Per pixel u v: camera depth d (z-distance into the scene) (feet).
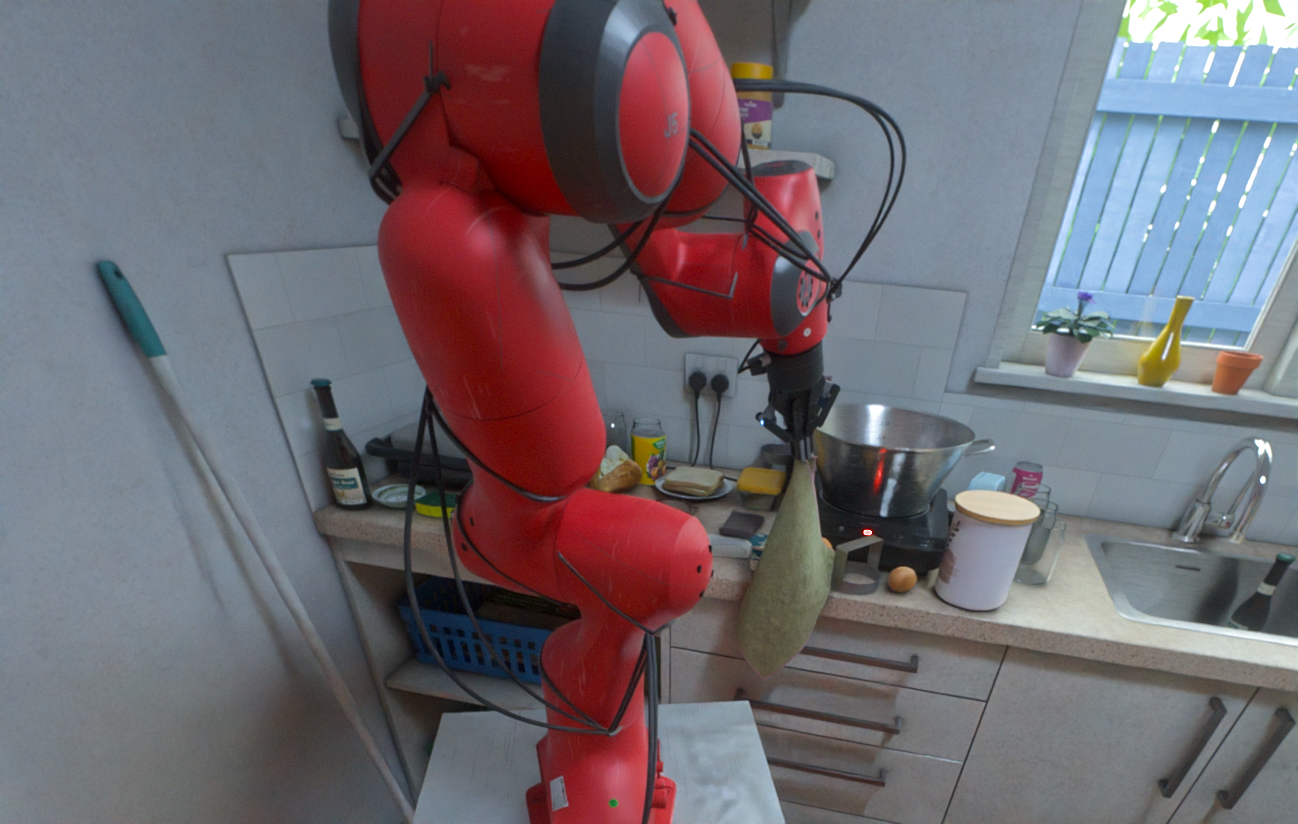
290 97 3.581
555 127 1.159
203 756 3.827
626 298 4.842
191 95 3.115
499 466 1.642
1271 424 4.495
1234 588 4.731
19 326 2.672
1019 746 4.213
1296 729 3.754
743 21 3.879
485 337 1.360
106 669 3.233
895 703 4.218
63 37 2.634
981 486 4.267
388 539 4.221
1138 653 3.624
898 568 3.816
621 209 1.281
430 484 4.729
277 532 4.020
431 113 1.235
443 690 5.067
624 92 1.138
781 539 3.515
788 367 2.832
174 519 3.412
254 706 4.098
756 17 3.858
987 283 4.366
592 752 2.465
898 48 3.811
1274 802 4.063
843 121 4.045
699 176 1.674
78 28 2.673
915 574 3.843
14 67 2.514
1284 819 4.120
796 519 3.446
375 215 4.279
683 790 2.908
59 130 2.676
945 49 3.774
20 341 2.684
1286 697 3.656
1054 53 3.694
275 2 3.408
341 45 1.253
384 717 5.307
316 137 3.774
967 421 4.849
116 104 2.842
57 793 3.128
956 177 4.088
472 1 1.127
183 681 3.624
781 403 3.008
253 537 3.576
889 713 4.273
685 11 1.404
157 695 3.500
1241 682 3.599
